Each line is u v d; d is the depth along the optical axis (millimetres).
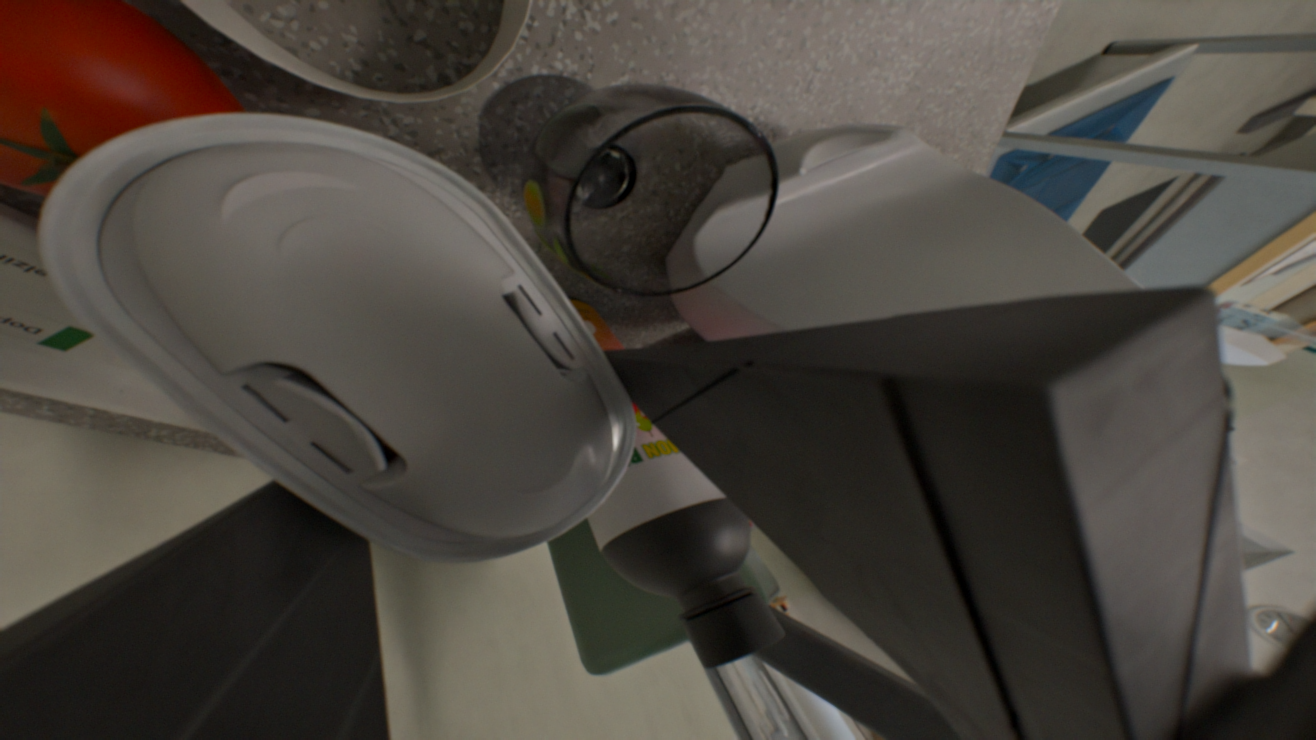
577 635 221
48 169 88
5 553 155
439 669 273
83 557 171
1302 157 724
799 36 157
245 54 113
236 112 100
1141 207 2142
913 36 172
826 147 142
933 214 155
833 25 158
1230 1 1214
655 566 108
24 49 71
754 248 164
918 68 186
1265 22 1336
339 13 113
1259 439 2510
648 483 120
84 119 80
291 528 57
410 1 115
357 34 117
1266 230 788
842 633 2548
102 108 80
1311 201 720
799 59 164
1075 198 1469
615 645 211
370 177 52
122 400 172
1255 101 1694
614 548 115
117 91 79
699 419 61
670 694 513
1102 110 1129
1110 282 127
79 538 174
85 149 86
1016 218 146
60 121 79
